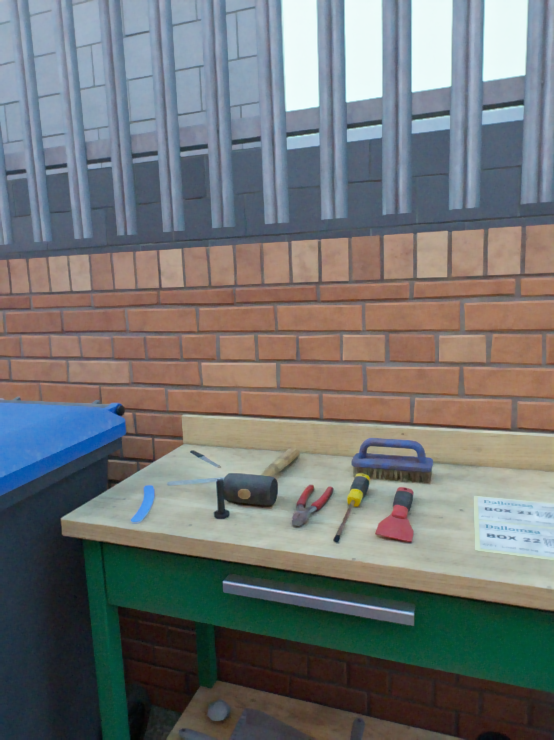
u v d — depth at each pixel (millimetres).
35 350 1649
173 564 989
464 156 1209
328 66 1274
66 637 1265
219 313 1418
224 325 1418
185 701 1672
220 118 1380
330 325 1321
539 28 1117
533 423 1199
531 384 1189
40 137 1584
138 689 1551
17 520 1089
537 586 748
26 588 1128
